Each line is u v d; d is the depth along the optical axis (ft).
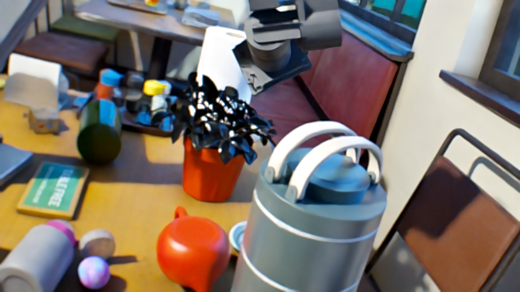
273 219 1.208
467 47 4.448
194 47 9.724
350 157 1.524
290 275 1.199
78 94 2.888
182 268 1.434
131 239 1.711
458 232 2.821
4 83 2.488
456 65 4.454
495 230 2.582
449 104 4.381
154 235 1.798
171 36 5.696
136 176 2.199
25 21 1.527
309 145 5.833
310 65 2.168
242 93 2.907
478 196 2.834
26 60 2.390
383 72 5.412
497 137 3.624
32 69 2.415
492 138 3.679
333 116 6.410
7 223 1.461
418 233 3.134
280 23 1.735
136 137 2.618
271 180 1.255
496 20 4.496
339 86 6.548
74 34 7.183
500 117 3.648
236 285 1.327
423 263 2.949
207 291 1.468
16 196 1.636
